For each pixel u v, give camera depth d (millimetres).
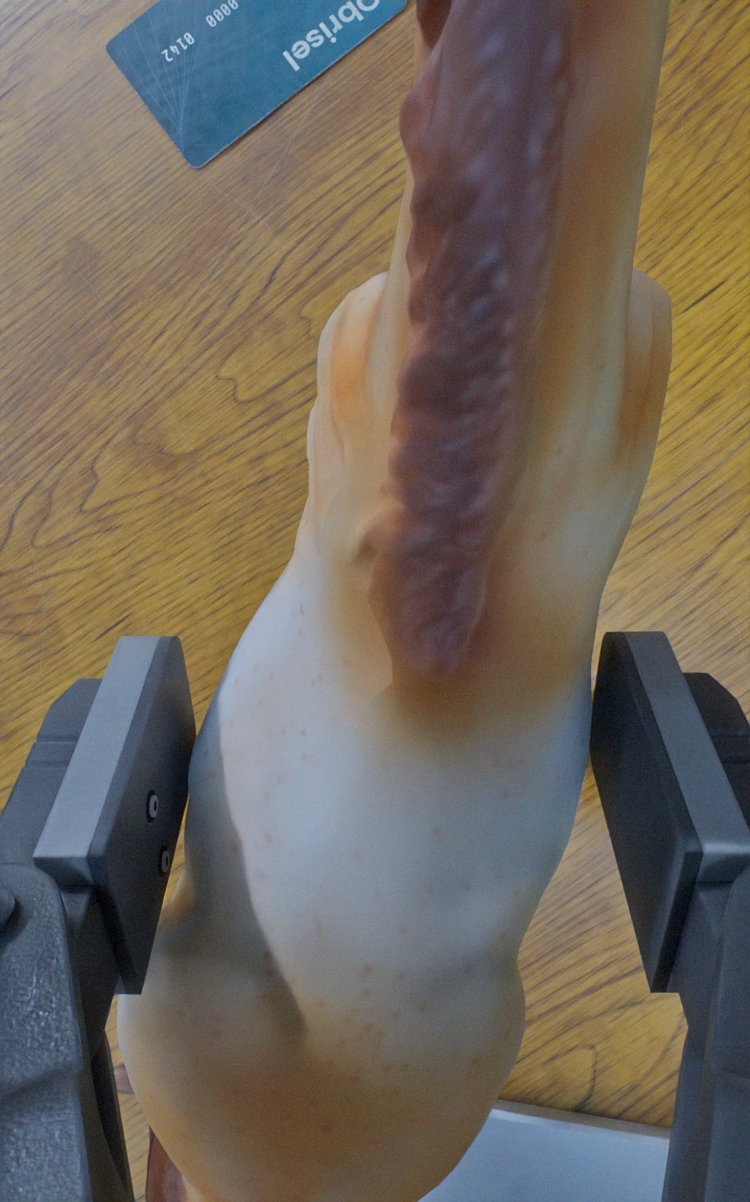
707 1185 56
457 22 58
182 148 297
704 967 85
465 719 96
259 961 101
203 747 114
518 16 56
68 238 302
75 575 296
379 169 289
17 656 297
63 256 302
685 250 276
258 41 296
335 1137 103
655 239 277
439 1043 102
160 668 109
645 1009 267
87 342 299
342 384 96
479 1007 103
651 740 97
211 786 110
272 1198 112
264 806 104
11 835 93
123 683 106
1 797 295
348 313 103
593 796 272
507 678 96
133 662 110
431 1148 108
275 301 292
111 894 89
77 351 299
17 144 306
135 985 97
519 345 69
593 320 75
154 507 293
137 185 299
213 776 110
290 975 100
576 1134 258
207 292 295
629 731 104
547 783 106
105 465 296
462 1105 105
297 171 293
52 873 87
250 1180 110
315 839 101
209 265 295
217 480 291
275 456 289
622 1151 257
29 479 299
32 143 305
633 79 62
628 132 65
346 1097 101
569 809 111
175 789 114
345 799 100
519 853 104
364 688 97
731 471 271
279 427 289
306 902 100
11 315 303
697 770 93
